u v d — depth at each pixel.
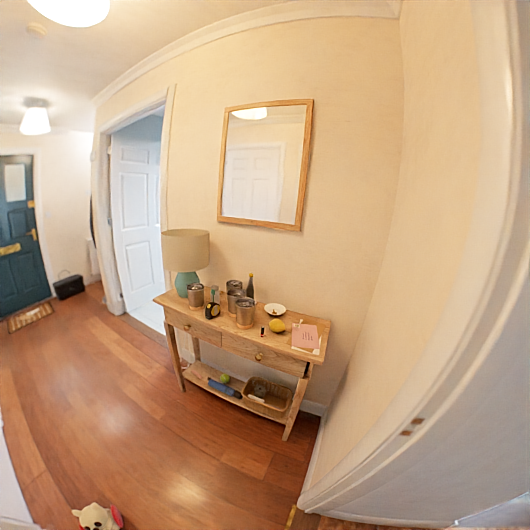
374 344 0.605
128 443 0.765
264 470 0.789
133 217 1.858
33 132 0.892
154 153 1.846
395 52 0.447
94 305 2.006
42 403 0.711
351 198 0.745
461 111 0.188
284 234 0.903
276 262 0.960
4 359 0.800
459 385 0.187
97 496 0.411
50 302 1.808
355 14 0.412
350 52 0.521
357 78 0.562
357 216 0.758
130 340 1.612
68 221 2.006
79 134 1.723
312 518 0.526
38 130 0.926
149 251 2.178
